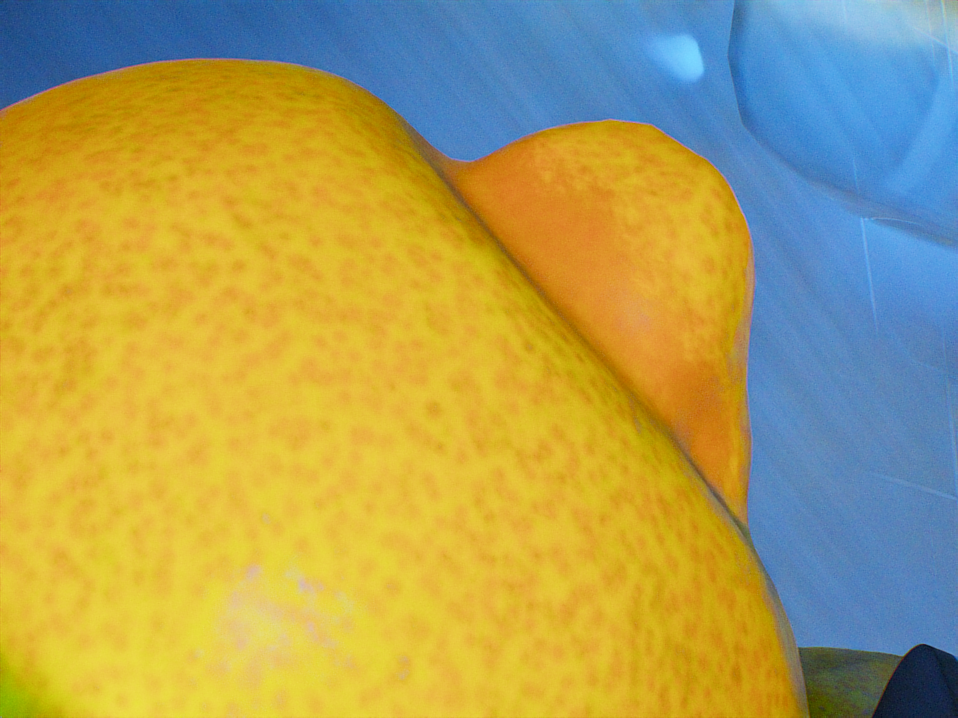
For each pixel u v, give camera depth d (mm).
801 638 312
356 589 92
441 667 92
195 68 115
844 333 301
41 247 98
